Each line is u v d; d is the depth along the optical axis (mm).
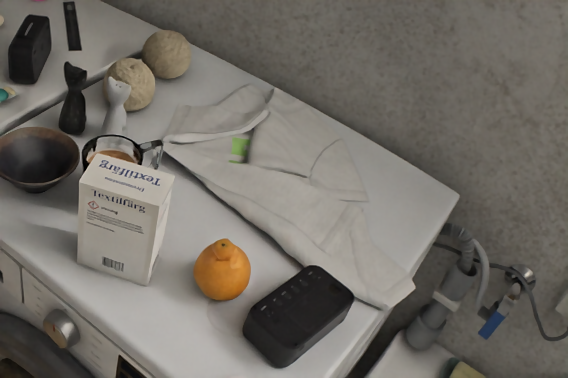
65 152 892
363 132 1023
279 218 825
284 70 1086
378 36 903
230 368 699
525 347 948
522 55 729
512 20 715
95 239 760
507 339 974
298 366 696
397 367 1079
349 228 828
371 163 928
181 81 1074
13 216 865
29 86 1070
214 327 737
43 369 886
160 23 1254
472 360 1060
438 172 942
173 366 704
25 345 900
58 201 882
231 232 837
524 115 771
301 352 685
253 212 834
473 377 1012
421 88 890
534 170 797
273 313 696
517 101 769
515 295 864
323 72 1023
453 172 918
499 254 916
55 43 1164
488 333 920
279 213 830
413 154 964
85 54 1136
